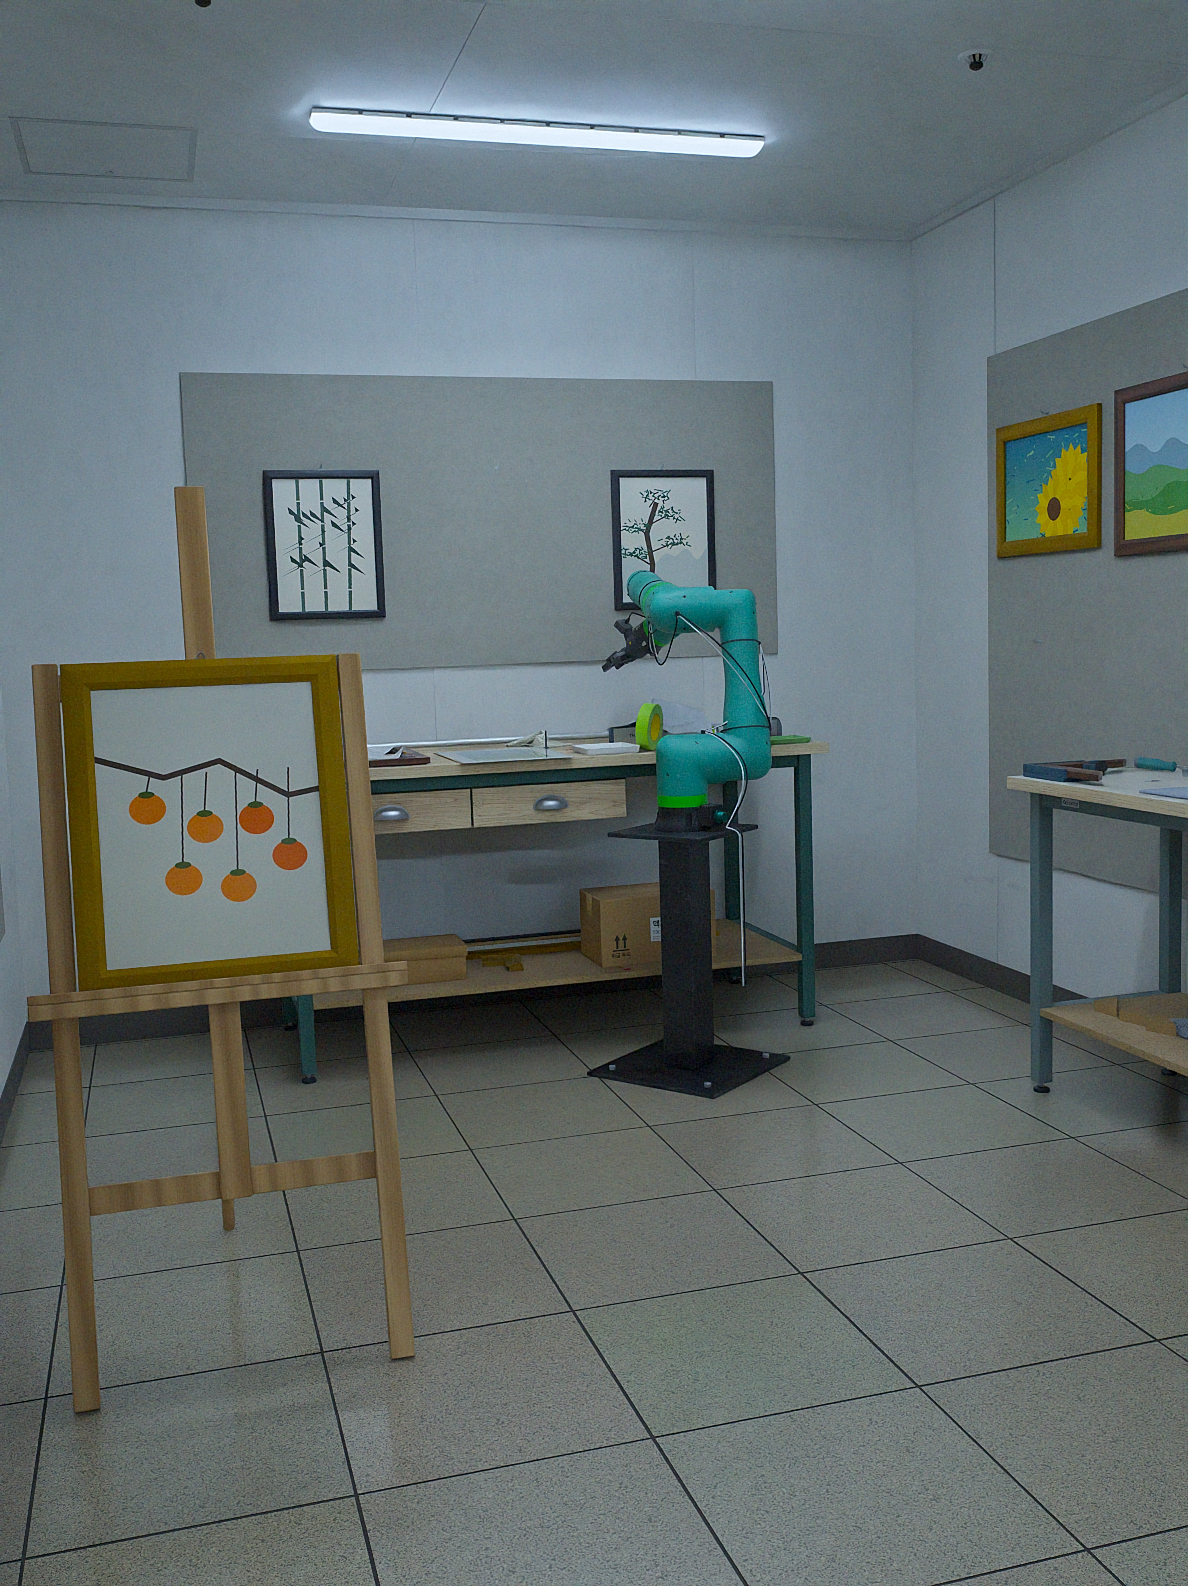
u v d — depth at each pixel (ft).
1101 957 13.879
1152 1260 9.012
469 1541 6.444
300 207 14.518
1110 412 13.192
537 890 15.912
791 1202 10.108
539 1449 7.152
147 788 8.030
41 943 14.531
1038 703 14.549
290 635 14.895
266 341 14.601
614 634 15.851
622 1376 7.825
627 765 13.779
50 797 7.921
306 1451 7.204
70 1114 7.765
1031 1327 8.214
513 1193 10.440
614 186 14.341
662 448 15.809
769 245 15.973
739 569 16.183
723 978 16.607
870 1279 8.882
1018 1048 13.542
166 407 14.396
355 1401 7.660
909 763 17.028
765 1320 8.403
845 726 16.757
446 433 15.147
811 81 11.743
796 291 16.109
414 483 15.103
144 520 14.436
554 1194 10.396
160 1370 8.058
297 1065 13.775
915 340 16.471
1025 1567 6.139
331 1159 8.165
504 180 14.035
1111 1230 9.471
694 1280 8.949
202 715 8.154
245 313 14.521
